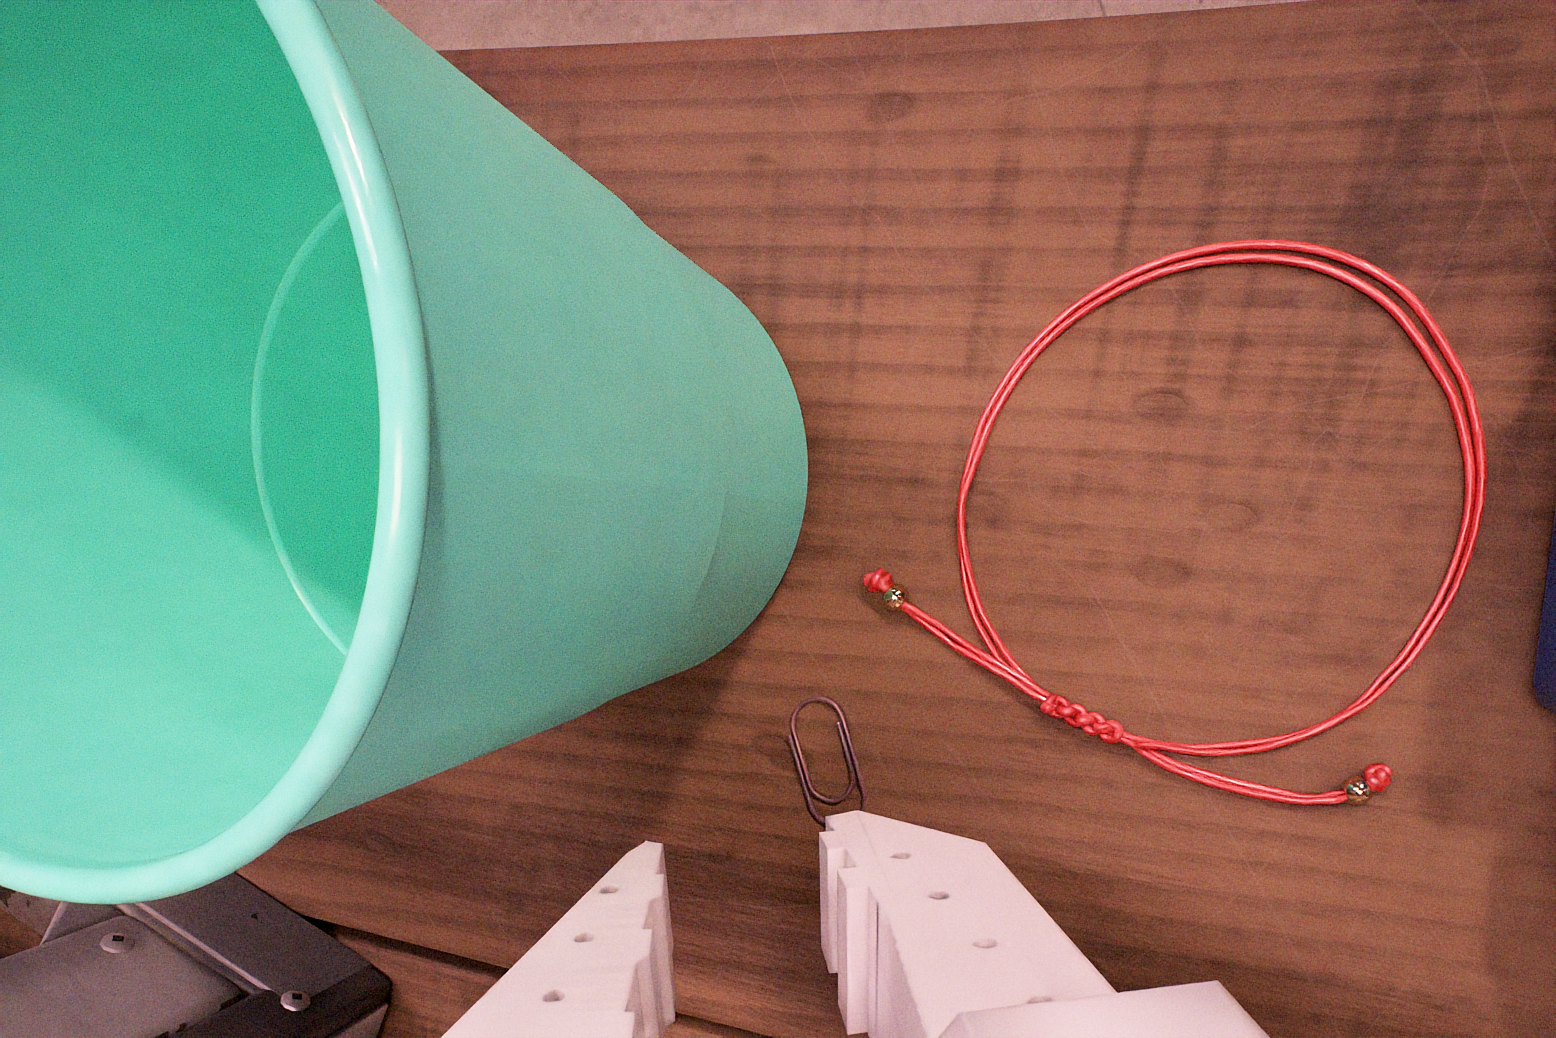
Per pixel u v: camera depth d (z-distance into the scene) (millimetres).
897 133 133
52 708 101
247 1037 173
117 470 117
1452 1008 138
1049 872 152
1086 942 153
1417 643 128
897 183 135
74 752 99
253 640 127
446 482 65
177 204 109
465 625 74
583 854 179
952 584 146
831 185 138
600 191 99
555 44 989
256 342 129
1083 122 126
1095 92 125
